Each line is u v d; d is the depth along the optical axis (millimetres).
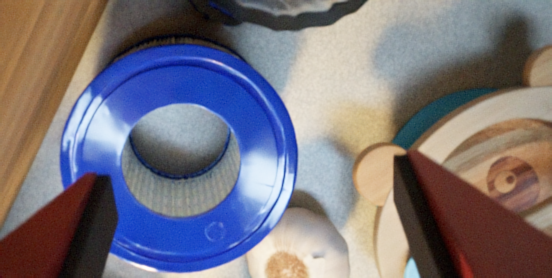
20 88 222
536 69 362
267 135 321
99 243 95
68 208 93
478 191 89
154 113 396
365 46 403
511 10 410
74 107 308
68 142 310
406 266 365
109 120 311
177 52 309
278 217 329
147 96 311
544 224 368
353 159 416
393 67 408
